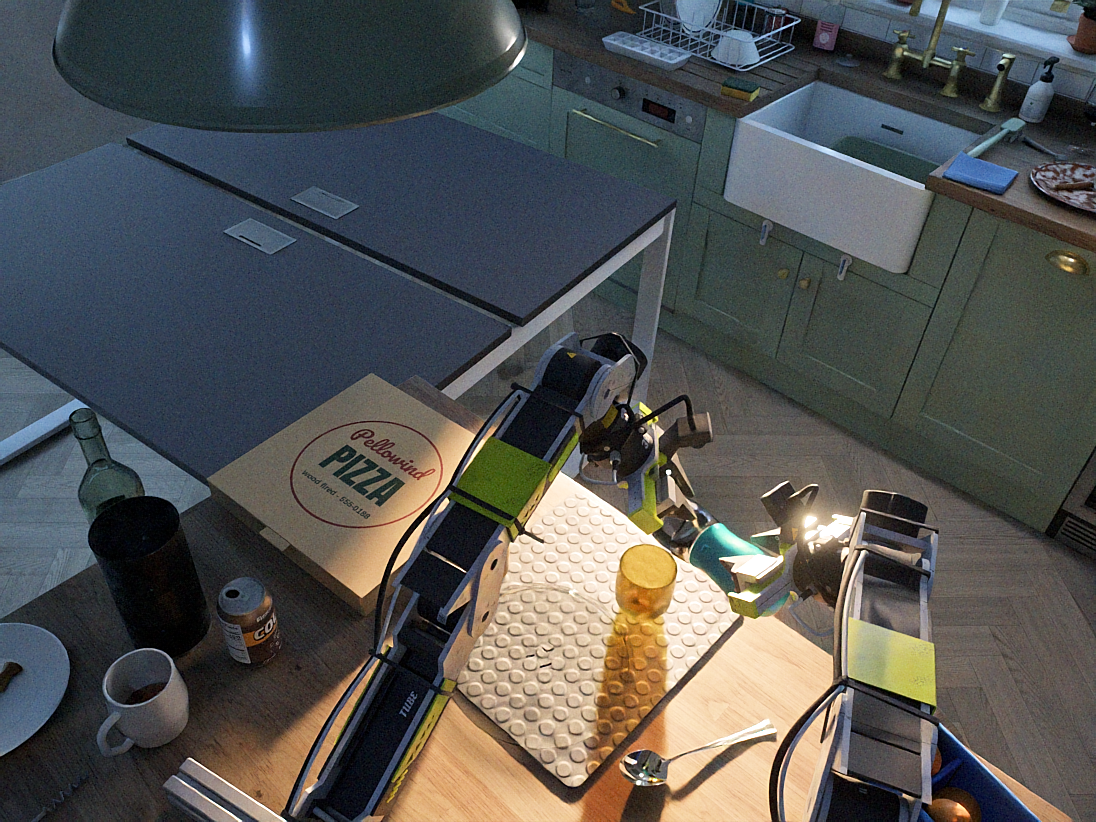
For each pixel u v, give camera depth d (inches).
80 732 43.06
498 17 22.57
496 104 128.95
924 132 105.28
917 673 28.00
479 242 89.14
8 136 135.78
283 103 19.49
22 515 99.33
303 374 73.12
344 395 59.09
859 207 96.85
